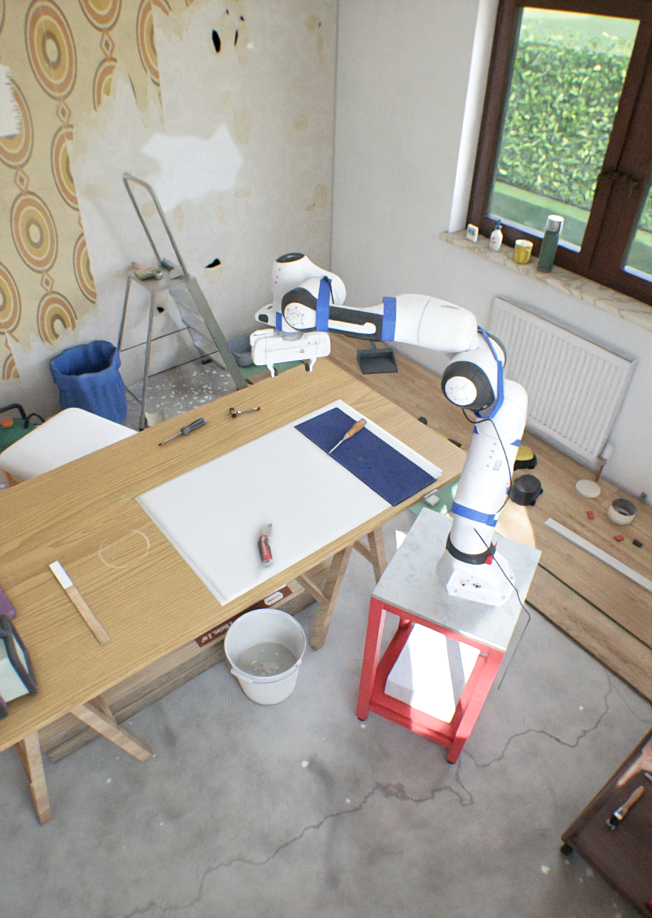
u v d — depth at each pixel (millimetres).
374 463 2083
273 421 2254
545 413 3215
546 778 2014
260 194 3615
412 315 1289
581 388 2975
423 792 1981
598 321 2847
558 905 1715
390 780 2012
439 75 2932
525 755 2078
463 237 3299
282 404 2335
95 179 2947
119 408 3362
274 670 2223
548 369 3088
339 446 2147
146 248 3338
